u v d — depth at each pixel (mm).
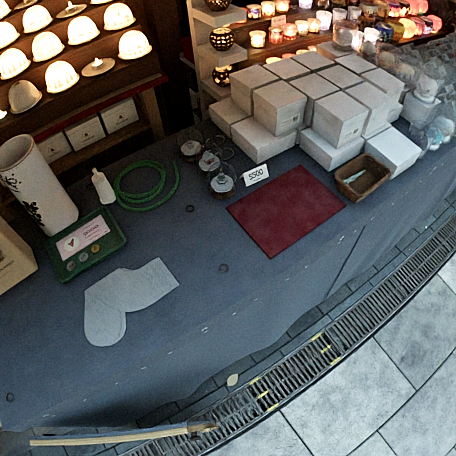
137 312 707
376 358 1415
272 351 1487
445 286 1582
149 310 708
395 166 833
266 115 888
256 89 878
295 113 879
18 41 833
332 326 1532
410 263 1691
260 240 786
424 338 1437
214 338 905
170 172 940
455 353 1364
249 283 732
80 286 749
